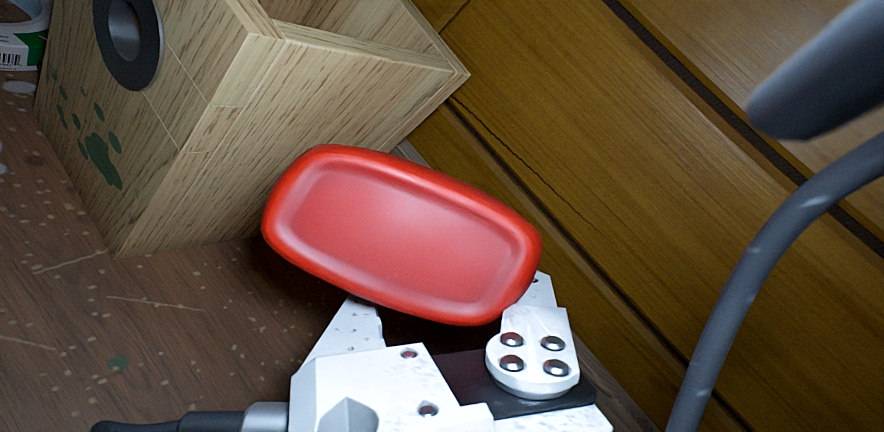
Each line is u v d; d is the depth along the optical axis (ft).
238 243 1.110
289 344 1.027
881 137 0.167
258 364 0.964
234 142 0.730
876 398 0.893
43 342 0.801
